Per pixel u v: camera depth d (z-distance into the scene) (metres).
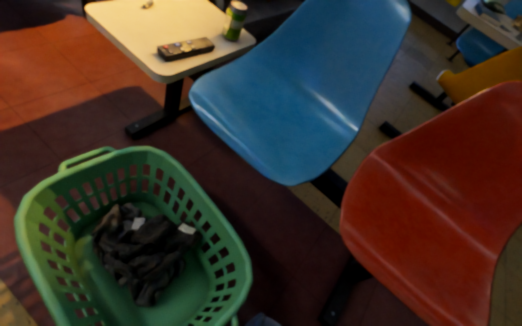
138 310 0.795
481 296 0.686
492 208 0.784
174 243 0.819
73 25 1.378
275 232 1.103
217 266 0.851
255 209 1.132
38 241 0.643
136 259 0.722
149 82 1.333
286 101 0.908
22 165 0.916
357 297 1.062
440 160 0.823
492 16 1.376
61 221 0.861
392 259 0.655
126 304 0.794
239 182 1.181
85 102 1.142
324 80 0.910
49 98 1.095
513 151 0.727
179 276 0.885
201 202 0.817
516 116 0.698
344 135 0.858
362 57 0.820
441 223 0.820
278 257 1.045
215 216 0.791
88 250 0.838
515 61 1.080
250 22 1.661
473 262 0.755
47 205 0.699
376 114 1.899
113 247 0.814
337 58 0.866
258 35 1.851
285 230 1.124
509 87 0.680
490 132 0.736
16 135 0.967
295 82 0.940
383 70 0.786
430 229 0.798
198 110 0.733
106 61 1.315
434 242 0.770
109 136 1.091
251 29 1.726
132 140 1.117
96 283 0.798
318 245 1.136
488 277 0.733
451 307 0.631
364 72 0.825
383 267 0.639
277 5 1.926
